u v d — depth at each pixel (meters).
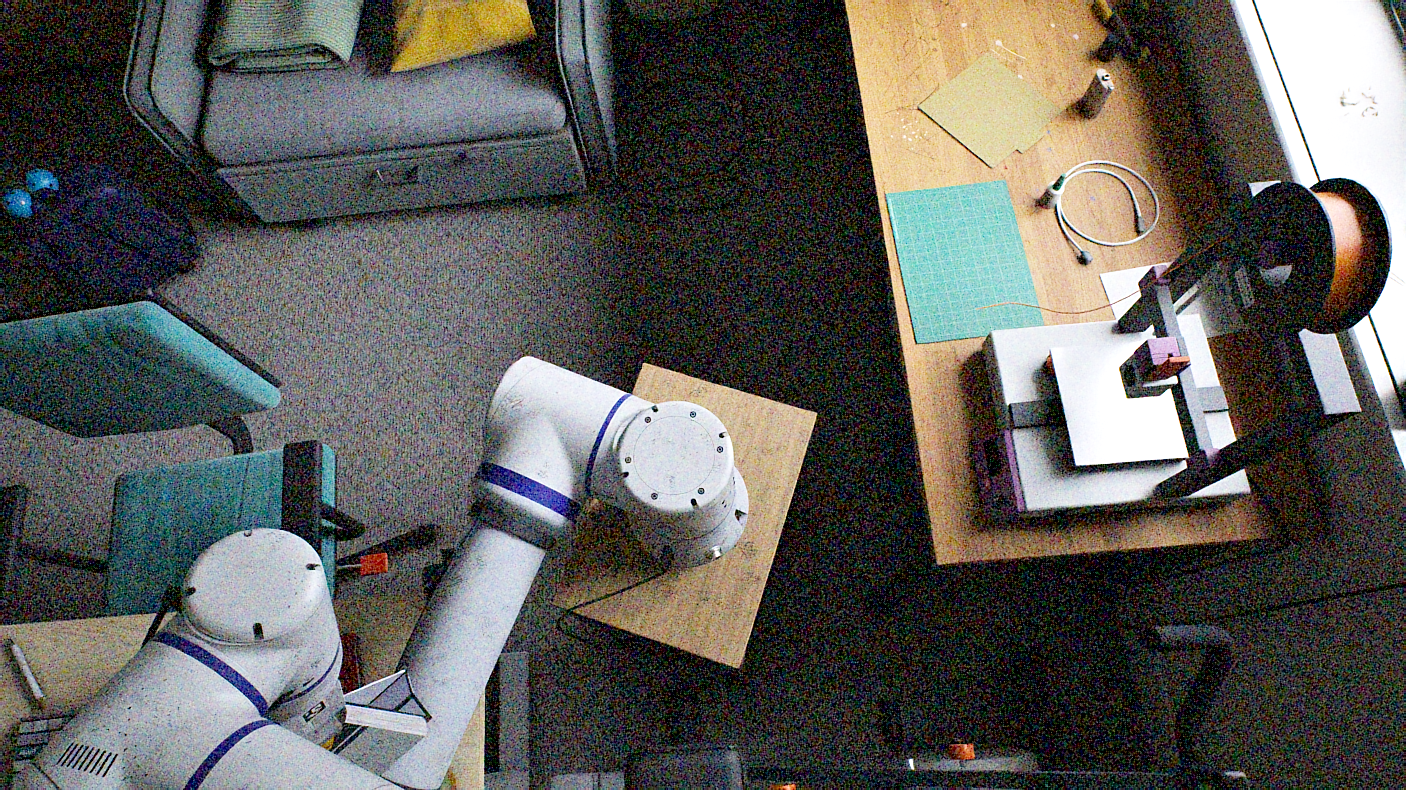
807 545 2.072
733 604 1.302
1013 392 1.284
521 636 2.042
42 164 2.604
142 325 1.252
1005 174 1.479
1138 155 1.475
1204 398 1.252
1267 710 1.452
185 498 1.679
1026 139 1.497
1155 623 1.817
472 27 1.983
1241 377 1.332
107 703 0.555
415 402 2.261
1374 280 0.788
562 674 2.007
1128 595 1.902
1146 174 1.462
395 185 2.206
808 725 1.937
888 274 1.440
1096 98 1.463
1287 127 1.257
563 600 1.320
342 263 2.417
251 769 0.536
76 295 2.285
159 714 0.554
